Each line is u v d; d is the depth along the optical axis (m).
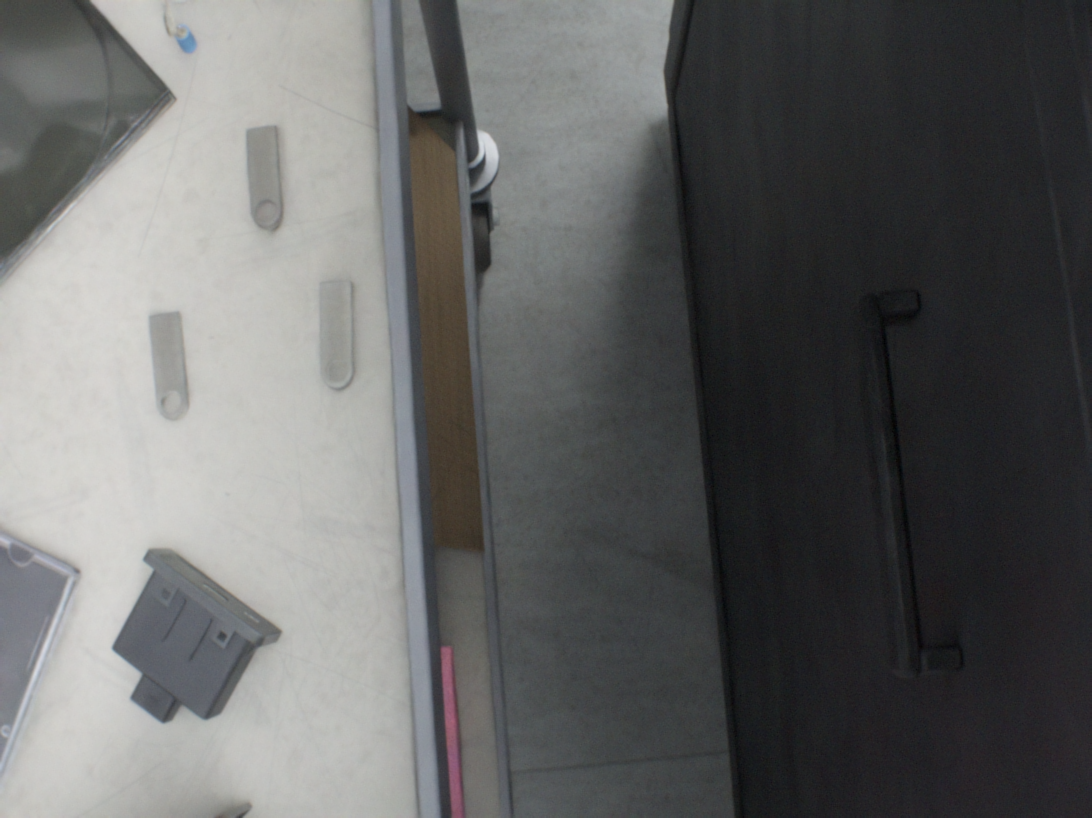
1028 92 0.379
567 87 1.367
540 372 1.316
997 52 0.401
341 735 0.479
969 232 0.444
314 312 0.505
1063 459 0.375
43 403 0.501
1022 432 0.408
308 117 0.519
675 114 1.245
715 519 1.180
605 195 1.346
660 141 1.355
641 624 1.273
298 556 0.490
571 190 1.348
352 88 0.521
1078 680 0.374
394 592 0.487
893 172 0.531
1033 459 0.400
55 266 0.510
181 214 0.513
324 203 0.513
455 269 1.041
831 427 0.687
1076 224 0.345
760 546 0.952
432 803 0.460
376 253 0.509
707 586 1.278
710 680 1.263
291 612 0.486
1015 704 0.430
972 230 0.440
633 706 1.260
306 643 0.484
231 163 0.516
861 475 0.628
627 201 1.345
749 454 0.972
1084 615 0.367
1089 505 0.359
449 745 0.994
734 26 0.884
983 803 0.470
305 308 0.506
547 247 1.338
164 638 0.463
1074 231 0.347
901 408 0.548
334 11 0.526
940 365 0.489
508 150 1.356
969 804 0.487
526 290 1.331
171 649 0.464
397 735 0.478
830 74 0.624
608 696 1.262
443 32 0.940
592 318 1.325
